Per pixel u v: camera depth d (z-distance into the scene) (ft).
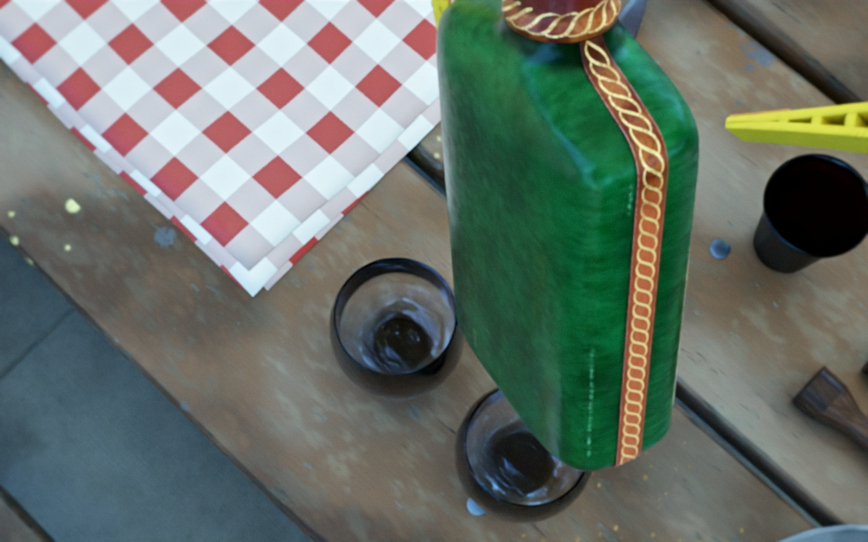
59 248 2.913
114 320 2.869
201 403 2.821
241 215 2.925
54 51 3.028
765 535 2.754
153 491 5.238
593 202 1.497
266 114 2.991
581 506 2.768
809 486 2.782
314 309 2.879
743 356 2.857
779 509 2.769
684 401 2.920
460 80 1.654
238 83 3.013
